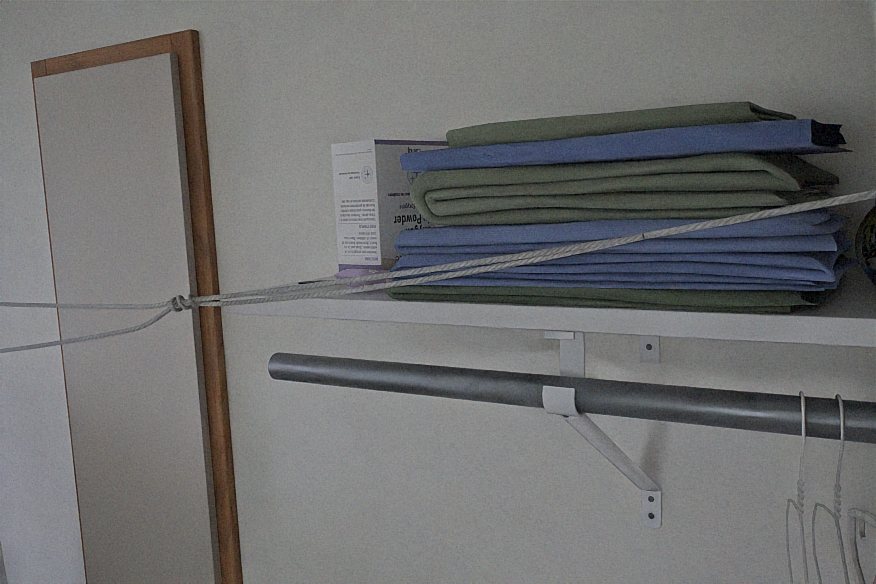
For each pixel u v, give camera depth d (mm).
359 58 1142
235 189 1298
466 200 767
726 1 884
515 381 766
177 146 1303
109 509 1526
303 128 1210
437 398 1150
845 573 592
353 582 1279
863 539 746
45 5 1482
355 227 994
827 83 844
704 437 960
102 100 1382
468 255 745
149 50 1332
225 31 1264
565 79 990
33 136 1552
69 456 1630
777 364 906
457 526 1161
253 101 1254
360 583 1271
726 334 637
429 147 1028
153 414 1423
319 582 1317
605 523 1041
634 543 1023
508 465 1104
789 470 915
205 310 1345
